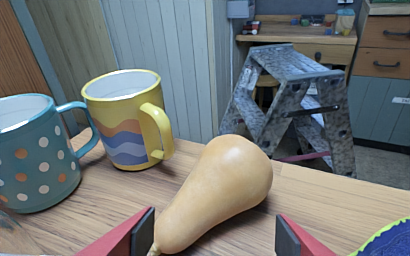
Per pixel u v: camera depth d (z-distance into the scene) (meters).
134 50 1.521
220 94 1.490
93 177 0.273
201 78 1.415
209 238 0.200
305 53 1.396
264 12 1.803
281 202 0.225
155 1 1.285
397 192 0.225
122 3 1.379
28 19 0.291
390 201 0.217
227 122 1.313
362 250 0.172
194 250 0.193
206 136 1.644
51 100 0.229
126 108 0.228
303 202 0.224
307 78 0.791
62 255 0.198
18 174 0.206
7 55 0.276
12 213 0.238
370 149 1.624
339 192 0.230
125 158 0.262
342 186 0.236
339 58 1.334
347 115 0.899
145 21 1.376
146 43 1.453
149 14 1.341
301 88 0.811
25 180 0.212
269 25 1.687
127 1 1.358
